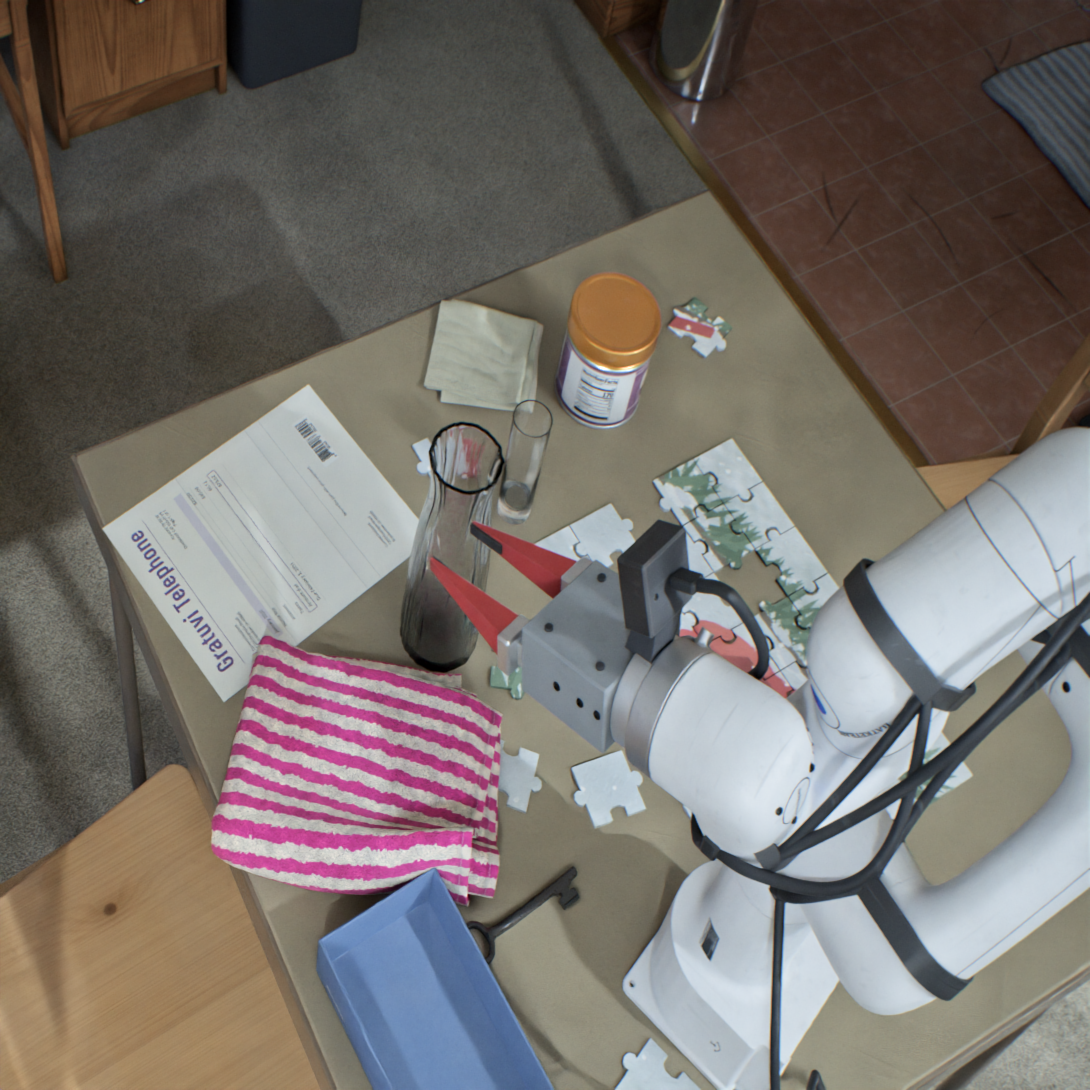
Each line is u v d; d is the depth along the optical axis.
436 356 1.462
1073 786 0.812
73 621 2.181
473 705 1.249
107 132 2.680
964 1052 1.158
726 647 1.321
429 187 2.655
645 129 2.758
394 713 1.237
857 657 0.772
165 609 1.313
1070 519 0.743
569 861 1.217
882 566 0.786
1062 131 2.804
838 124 2.792
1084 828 0.801
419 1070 1.124
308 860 1.161
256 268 2.539
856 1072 1.144
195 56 2.632
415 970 1.162
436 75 2.800
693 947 1.100
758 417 1.455
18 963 1.435
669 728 0.820
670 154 2.729
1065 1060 1.937
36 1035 1.403
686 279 1.540
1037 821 0.827
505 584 1.345
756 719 0.793
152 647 1.297
